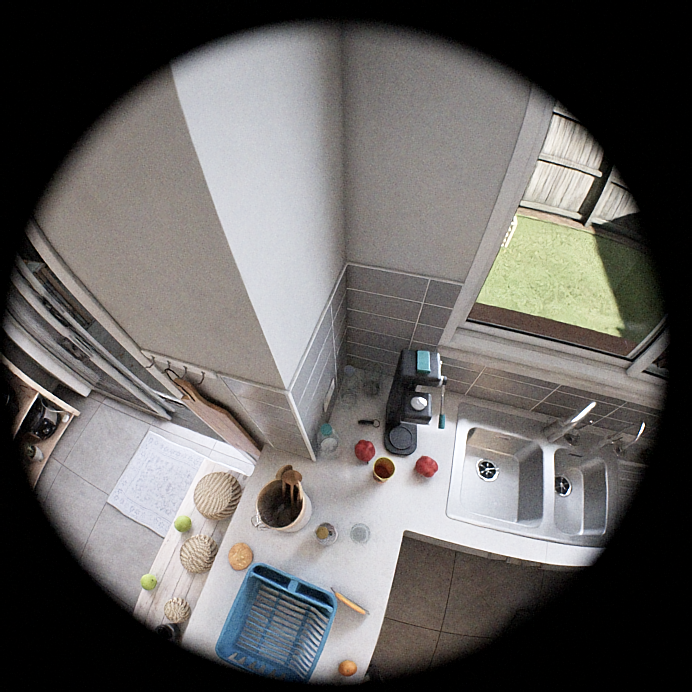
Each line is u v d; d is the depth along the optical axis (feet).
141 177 0.972
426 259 2.714
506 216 2.343
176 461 6.748
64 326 4.440
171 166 0.903
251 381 2.253
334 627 2.826
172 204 1.043
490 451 4.446
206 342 1.952
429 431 4.068
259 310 1.504
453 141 1.853
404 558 5.498
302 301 2.083
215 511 3.645
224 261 1.225
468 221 2.288
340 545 3.318
